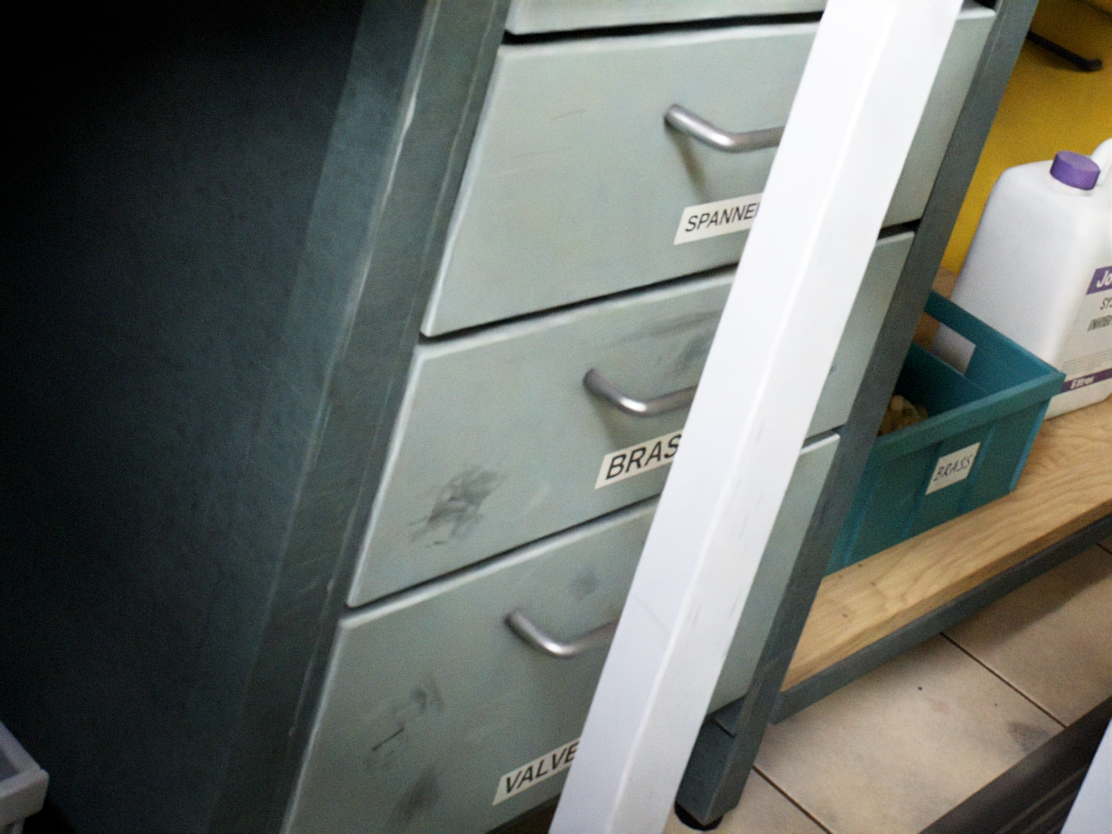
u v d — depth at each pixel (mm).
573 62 856
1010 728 1598
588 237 924
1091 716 1647
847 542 1472
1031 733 1601
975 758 1546
